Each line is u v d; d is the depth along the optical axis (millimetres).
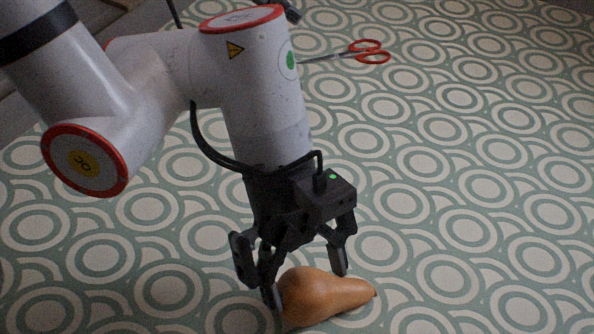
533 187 981
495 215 932
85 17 1157
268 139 640
